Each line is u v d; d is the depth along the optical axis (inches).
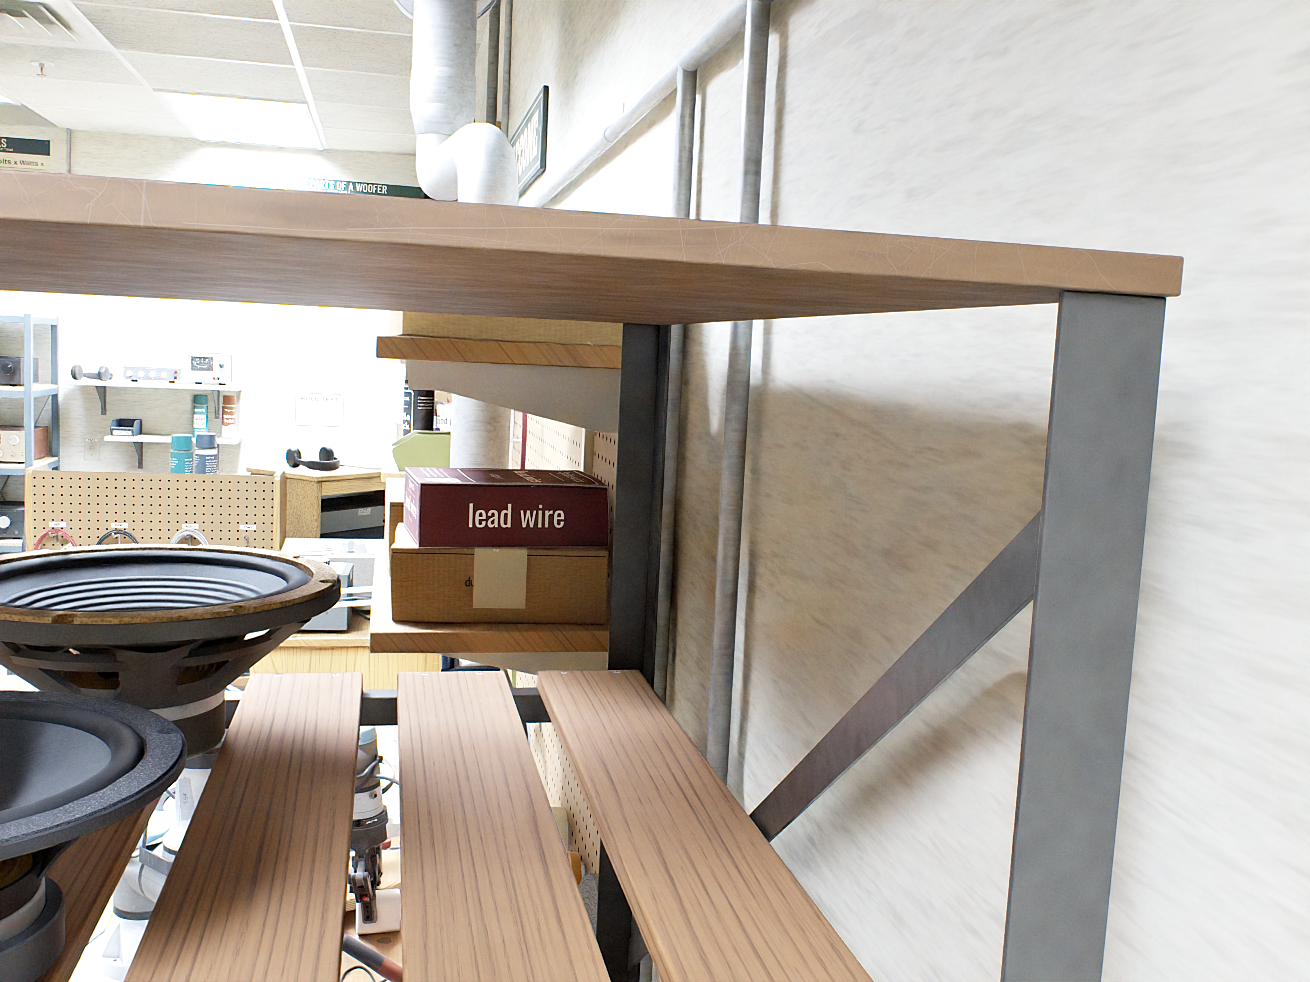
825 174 30.50
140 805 18.42
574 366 41.95
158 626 26.42
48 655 27.31
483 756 31.78
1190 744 16.20
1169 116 16.94
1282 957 14.42
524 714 39.84
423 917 22.68
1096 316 13.93
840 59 29.64
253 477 145.81
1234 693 15.38
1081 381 13.99
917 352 24.94
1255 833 14.94
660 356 40.10
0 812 17.26
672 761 32.11
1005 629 21.14
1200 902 15.91
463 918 22.73
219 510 145.41
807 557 31.18
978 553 22.17
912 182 25.36
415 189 238.25
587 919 22.95
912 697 20.15
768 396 34.70
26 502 140.56
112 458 232.02
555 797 68.46
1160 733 16.84
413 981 20.38
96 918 22.76
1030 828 14.55
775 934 22.69
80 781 20.02
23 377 213.28
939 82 24.19
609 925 42.46
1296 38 14.54
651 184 51.16
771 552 34.10
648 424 40.61
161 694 29.00
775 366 34.13
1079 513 14.19
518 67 108.74
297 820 26.95
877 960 26.20
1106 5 18.50
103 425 230.96
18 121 218.07
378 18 137.16
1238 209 15.51
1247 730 15.13
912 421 25.11
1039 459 20.16
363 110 193.19
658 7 50.60
